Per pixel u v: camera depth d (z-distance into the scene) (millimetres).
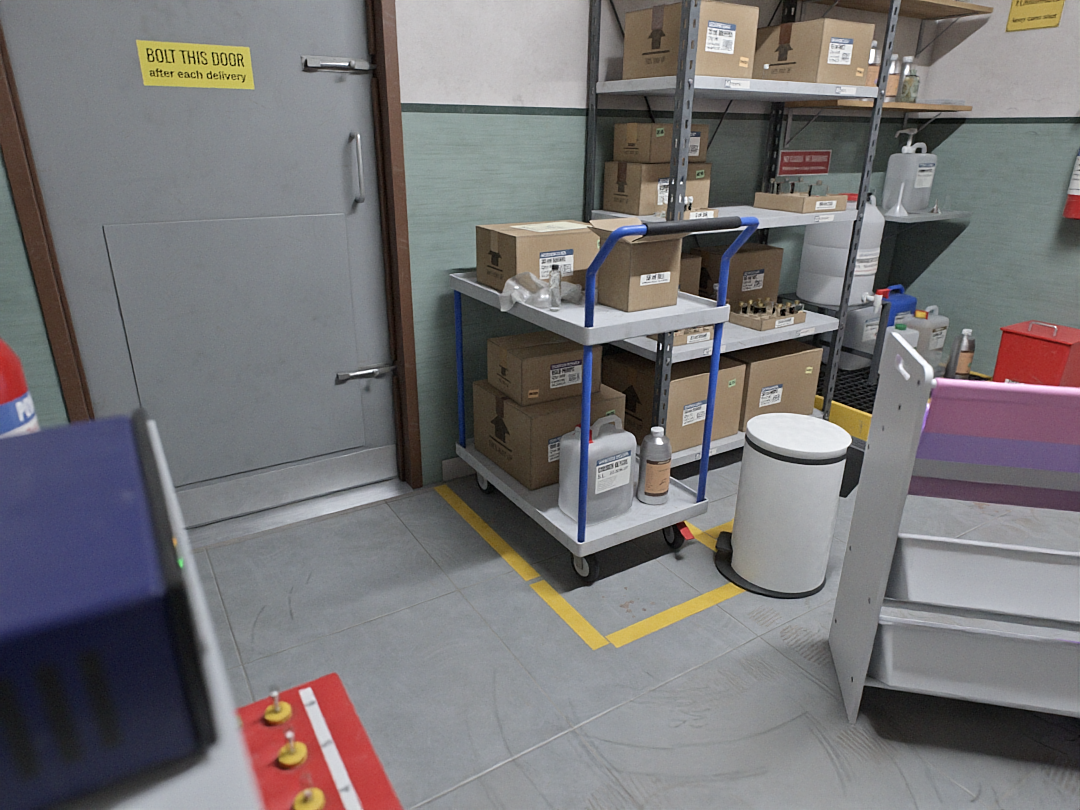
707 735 1439
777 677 1594
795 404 2695
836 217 2432
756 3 2542
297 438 2228
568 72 2236
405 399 2298
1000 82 2932
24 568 388
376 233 2159
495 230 1983
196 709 404
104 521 435
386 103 1974
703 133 2316
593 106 2267
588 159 2340
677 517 1964
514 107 2176
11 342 1687
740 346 2379
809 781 1339
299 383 2175
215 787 403
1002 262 3052
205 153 1852
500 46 2092
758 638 1717
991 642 1353
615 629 1743
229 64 1817
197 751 426
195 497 2119
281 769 911
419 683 1567
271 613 1788
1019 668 1340
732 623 1768
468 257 2254
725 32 1969
